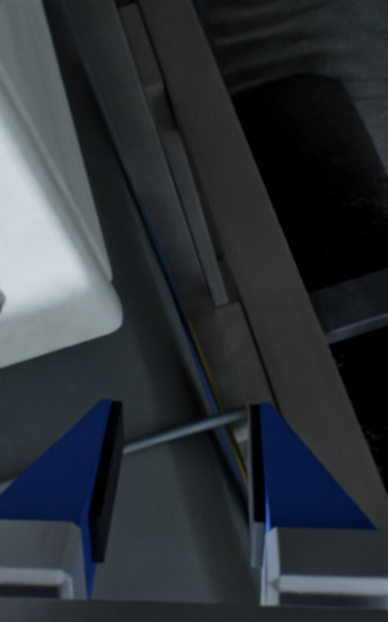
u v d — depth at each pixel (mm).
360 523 124
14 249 385
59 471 136
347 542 115
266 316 529
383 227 2185
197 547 513
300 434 489
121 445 160
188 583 503
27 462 562
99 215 657
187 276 1373
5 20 385
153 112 660
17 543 115
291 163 2327
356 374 2028
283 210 2308
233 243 559
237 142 598
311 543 115
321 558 112
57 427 571
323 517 125
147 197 1169
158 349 594
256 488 138
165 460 545
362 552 113
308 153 2317
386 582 109
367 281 1931
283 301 532
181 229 1256
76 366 592
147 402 568
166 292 811
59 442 145
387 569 111
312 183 2270
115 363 588
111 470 145
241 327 528
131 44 663
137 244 655
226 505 544
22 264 397
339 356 2074
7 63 348
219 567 508
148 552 517
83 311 447
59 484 133
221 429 1018
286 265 544
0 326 439
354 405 2022
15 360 473
